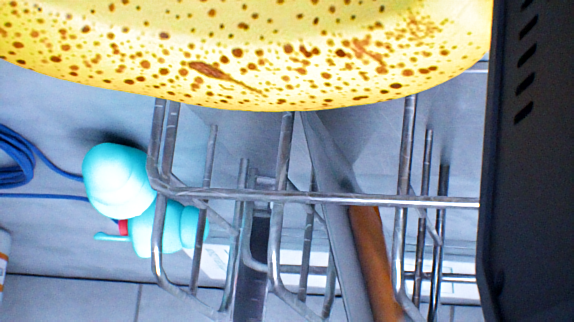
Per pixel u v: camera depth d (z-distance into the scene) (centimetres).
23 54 32.8
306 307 44.5
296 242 63.6
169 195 40.7
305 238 45.0
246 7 32.2
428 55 31.2
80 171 57.3
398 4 30.5
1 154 56.0
